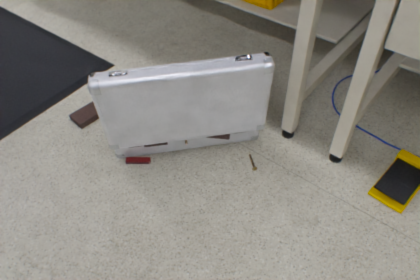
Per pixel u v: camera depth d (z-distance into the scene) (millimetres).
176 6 1882
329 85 1438
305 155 1211
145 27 1759
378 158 1194
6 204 1123
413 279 935
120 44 1671
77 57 1599
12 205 1120
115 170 1195
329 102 1375
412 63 1201
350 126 1058
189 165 1199
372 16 835
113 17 1830
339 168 1172
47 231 1058
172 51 1622
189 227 1051
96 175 1185
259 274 956
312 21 940
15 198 1136
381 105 1355
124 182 1163
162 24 1772
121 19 1815
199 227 1050
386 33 853
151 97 971
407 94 1390
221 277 954
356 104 1001
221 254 995
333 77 1469
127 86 929
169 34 1713
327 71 1229
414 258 971
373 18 836
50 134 1312
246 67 946
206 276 957
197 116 1056
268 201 1100
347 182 1136
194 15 1818
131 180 1167
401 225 1035
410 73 1471
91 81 921
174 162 1209
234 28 1728
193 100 1004
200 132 1113
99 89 920
